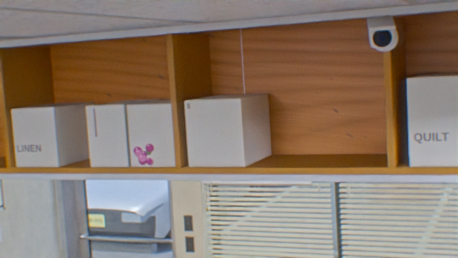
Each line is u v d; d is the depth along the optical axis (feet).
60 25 5.815
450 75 6.168
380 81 7.092
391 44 5.670
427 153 6.165
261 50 7.531
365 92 7.163
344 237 14.731
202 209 15.809
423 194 14.380
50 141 7.682
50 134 7.671
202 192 15.815
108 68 8.277
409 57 6.956
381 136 7.155
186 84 7.196
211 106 6.898
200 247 15.938
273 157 7.374
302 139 7.477
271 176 6.692
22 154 7.841
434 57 6.866
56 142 7.657
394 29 5.992
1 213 15.682
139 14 5.175
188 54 7.252
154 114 7.149
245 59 7.613
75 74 8.461
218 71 7.750
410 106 6.171
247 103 6.939
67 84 8.522
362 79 7.158
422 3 5.899
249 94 7.485
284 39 7.420
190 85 7.284
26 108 7.752
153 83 8.074
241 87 7.669
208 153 6.972
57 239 17.563
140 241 17.103
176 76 6.988
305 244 15.135
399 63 6.584
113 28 6.797
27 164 7.832
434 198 13.899
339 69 7.236
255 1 4.639
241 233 15.622
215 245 15.957
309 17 6.353
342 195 14.646
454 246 13.914
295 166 6.664
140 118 7.219
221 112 6.866
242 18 6.443
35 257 16.754
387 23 5.671
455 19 6.750
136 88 8.166
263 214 15.367
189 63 7.271
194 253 16.015
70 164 7.828
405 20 6.928
